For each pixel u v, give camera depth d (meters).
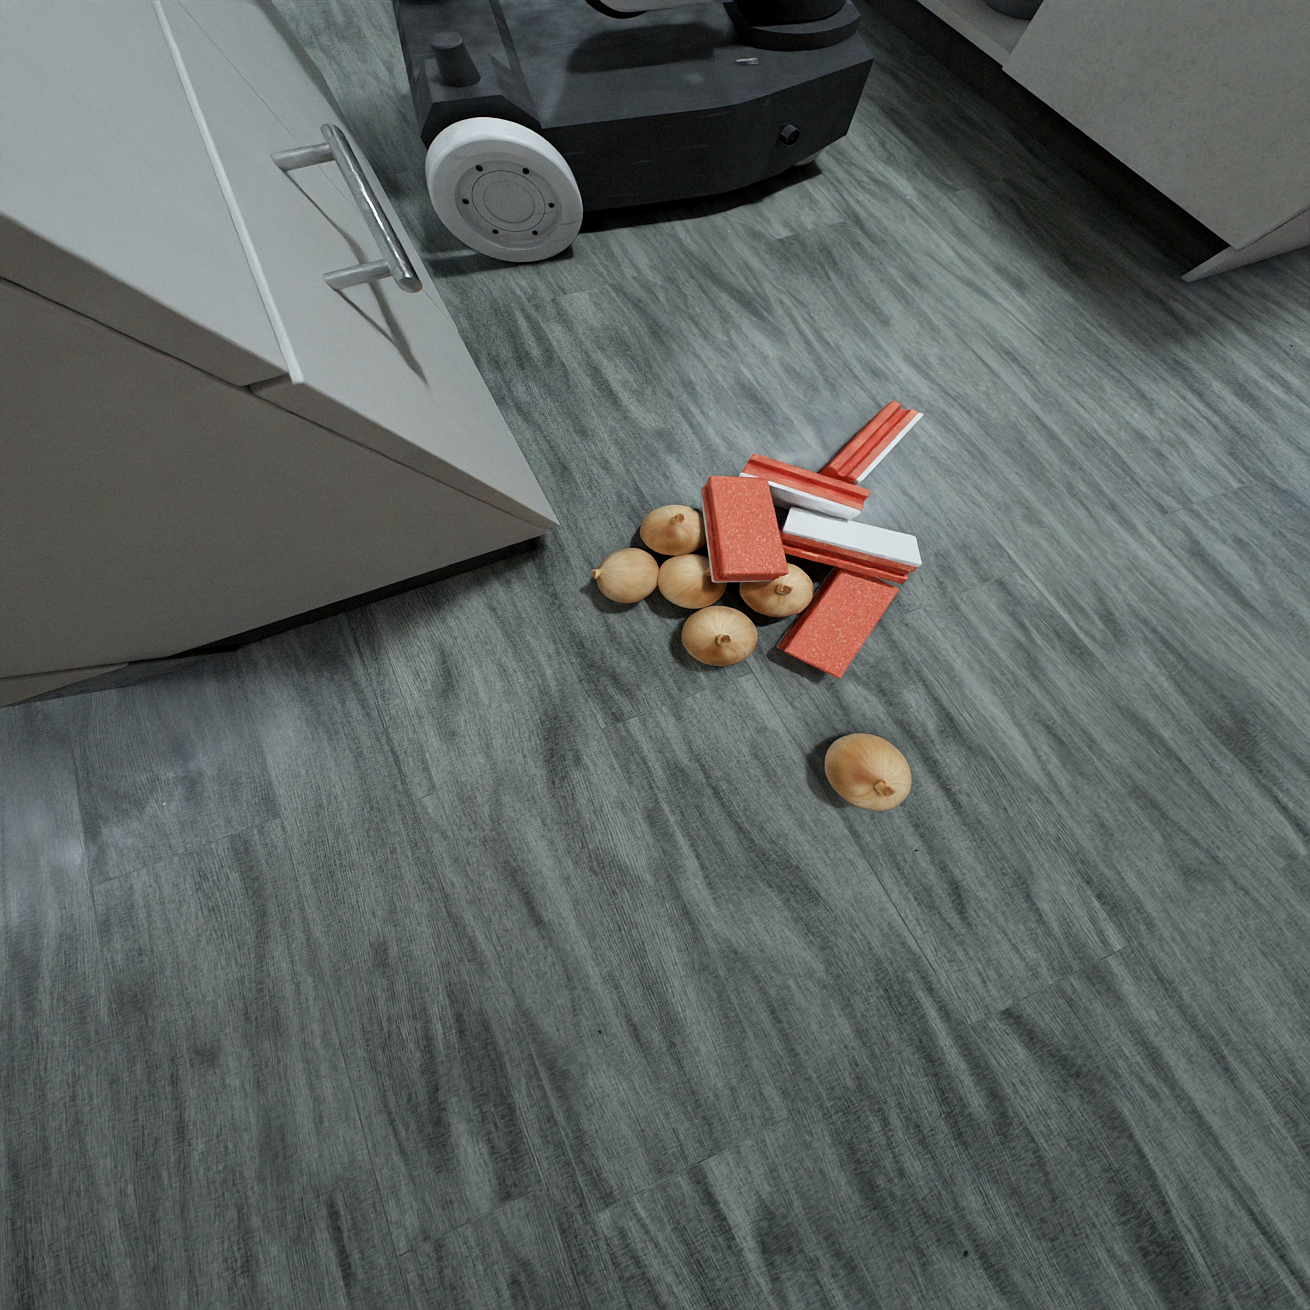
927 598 0.533
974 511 0.569
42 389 0.120
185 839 0.452
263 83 0.328
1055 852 0.451
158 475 0.171
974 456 0.594
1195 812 0.463
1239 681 0.505
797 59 0.598
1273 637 0.520
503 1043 0.403
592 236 0.716
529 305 0.671
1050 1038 0.406
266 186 0.219
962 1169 0.378
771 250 0.708
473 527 0.373
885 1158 0.380
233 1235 0.364
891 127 0.804
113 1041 0.402
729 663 0.459
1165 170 0.637
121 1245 0.362
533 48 0.603
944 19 0.790
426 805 0.462
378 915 0.432
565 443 0.597
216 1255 0.361
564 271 0.693
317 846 0.450
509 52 0.573
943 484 0.580
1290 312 0.673
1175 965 0.423
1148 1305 0.354
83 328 0.108
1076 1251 0.364
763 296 0.679
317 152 0.253
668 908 0.435
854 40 0.612
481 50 0.567
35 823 0.455
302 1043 0.402
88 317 0.108
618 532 0.558
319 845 0.451
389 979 0.417
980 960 0.423
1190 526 0.563
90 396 0.127
